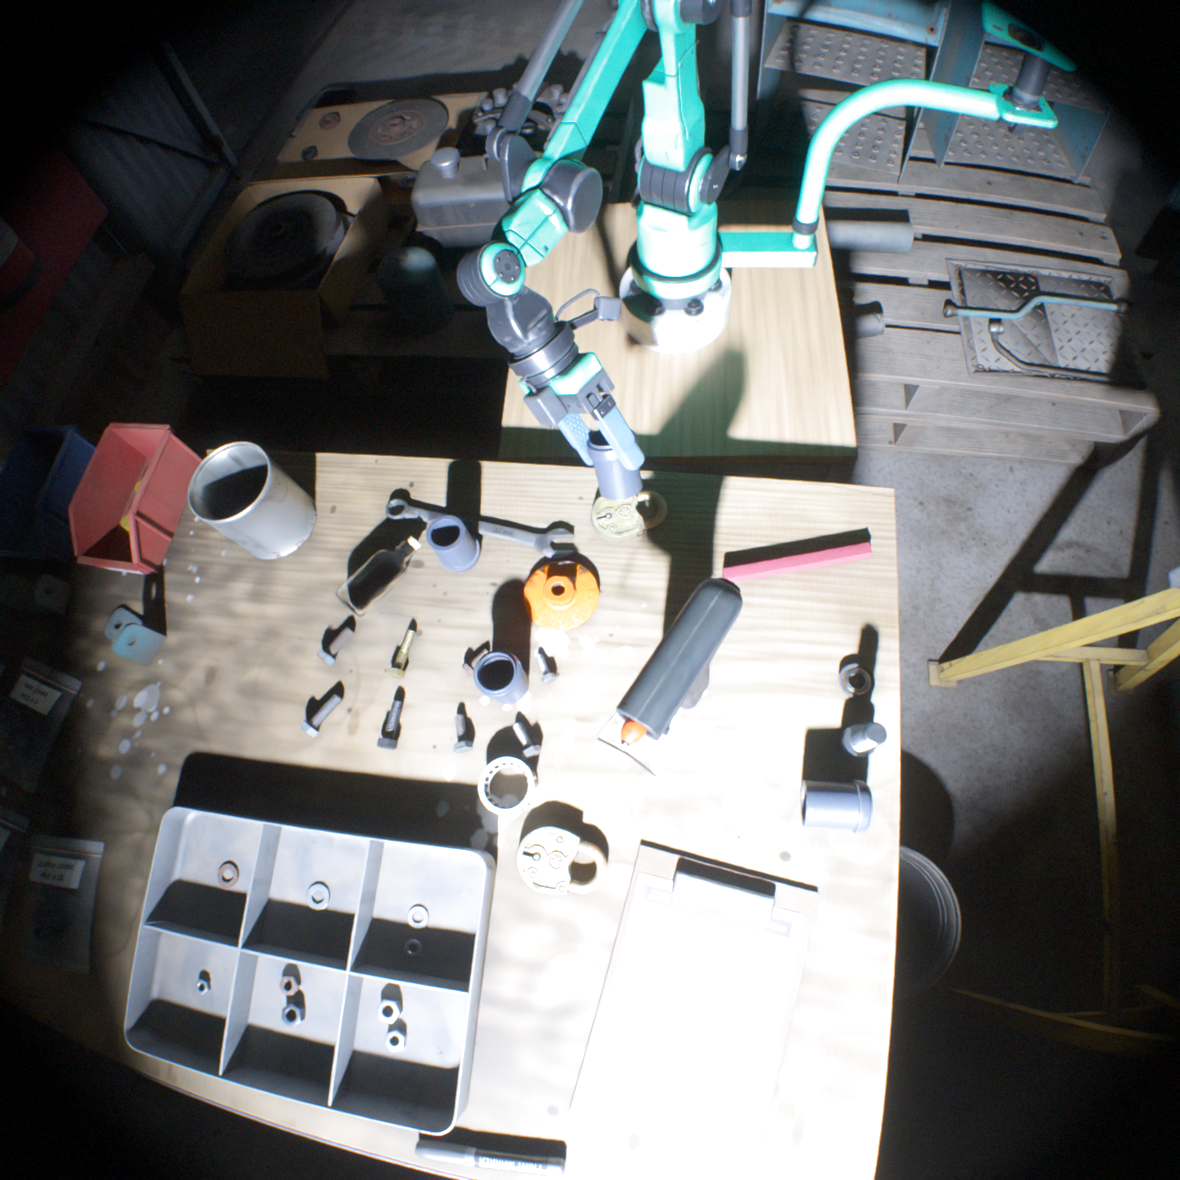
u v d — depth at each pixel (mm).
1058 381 1329
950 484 1584
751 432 759
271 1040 540
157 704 671
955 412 1467
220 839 610
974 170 1591
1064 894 1238
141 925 553
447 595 680
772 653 624
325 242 1536
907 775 1361
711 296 780
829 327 803
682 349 804
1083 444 1563
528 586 664
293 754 637
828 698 604
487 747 620
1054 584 1468
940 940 1062
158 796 635
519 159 467
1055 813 1296
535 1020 534
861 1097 486
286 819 615
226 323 1546
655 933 545
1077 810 1292
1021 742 1356
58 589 716
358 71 2557
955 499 1569
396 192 1753
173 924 577
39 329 1576
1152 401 1296
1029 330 1383
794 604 639
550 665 643
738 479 693
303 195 1617
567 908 564
